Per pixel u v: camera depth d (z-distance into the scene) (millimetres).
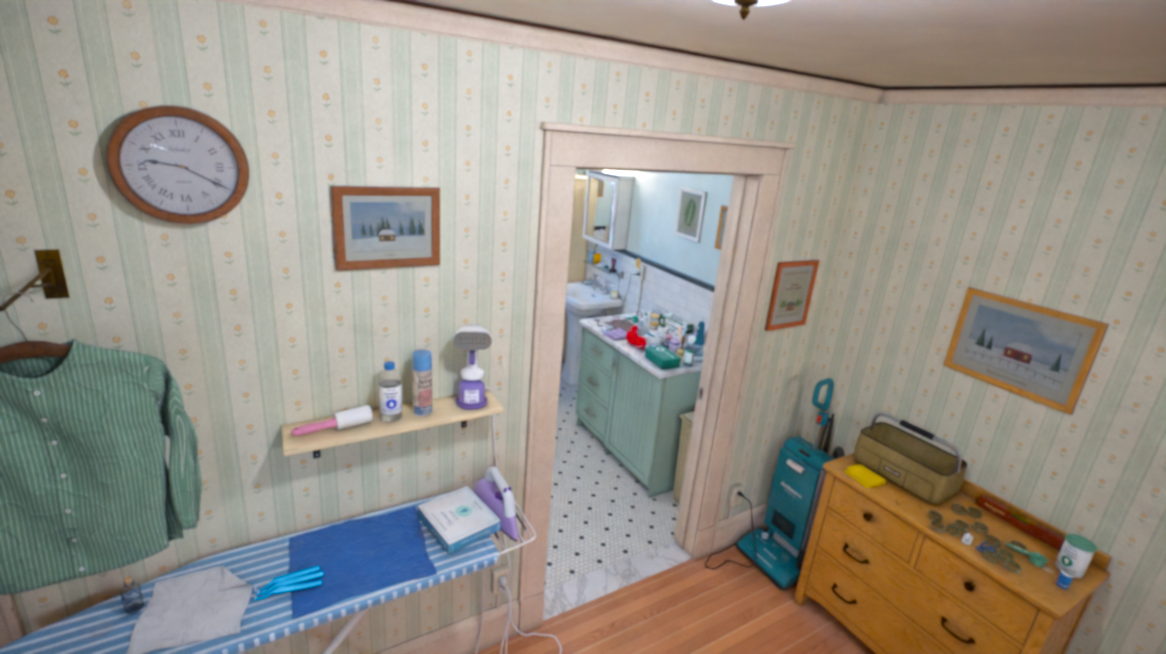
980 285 2265
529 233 1864
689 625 2544
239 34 1313
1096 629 2034
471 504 1866
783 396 2911
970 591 1978
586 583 2722
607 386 3676
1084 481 2026
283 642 1881
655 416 3225
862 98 2476
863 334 2733
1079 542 1917
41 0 1136
